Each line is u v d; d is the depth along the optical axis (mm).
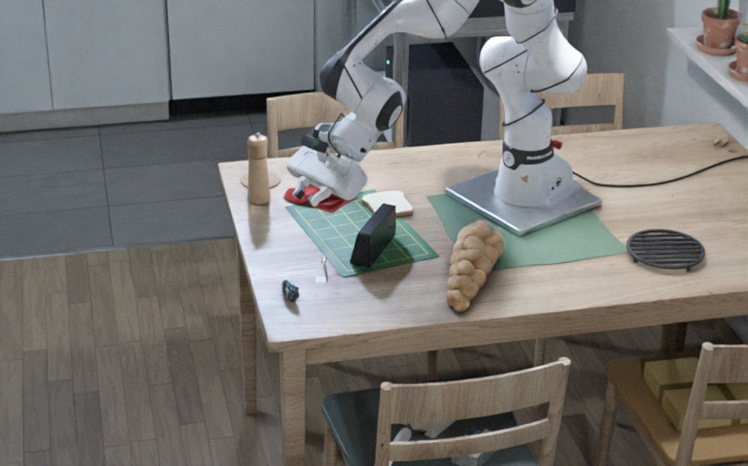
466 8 2913
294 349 2881
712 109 4215
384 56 5631
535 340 4243
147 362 4100
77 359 4107
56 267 4570
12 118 5461
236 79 5541
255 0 5407
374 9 5527
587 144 3727
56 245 4698
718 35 3852
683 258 3170
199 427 3830
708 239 3279
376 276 3101
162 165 5245
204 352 4152
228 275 4546
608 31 4971
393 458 2749
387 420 2682
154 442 3767
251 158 3339
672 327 4115
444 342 3017
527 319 2980
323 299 3011
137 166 5234
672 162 3640
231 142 5433
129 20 5322
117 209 4932
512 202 3372
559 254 3201
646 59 4665
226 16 5411
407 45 4487
